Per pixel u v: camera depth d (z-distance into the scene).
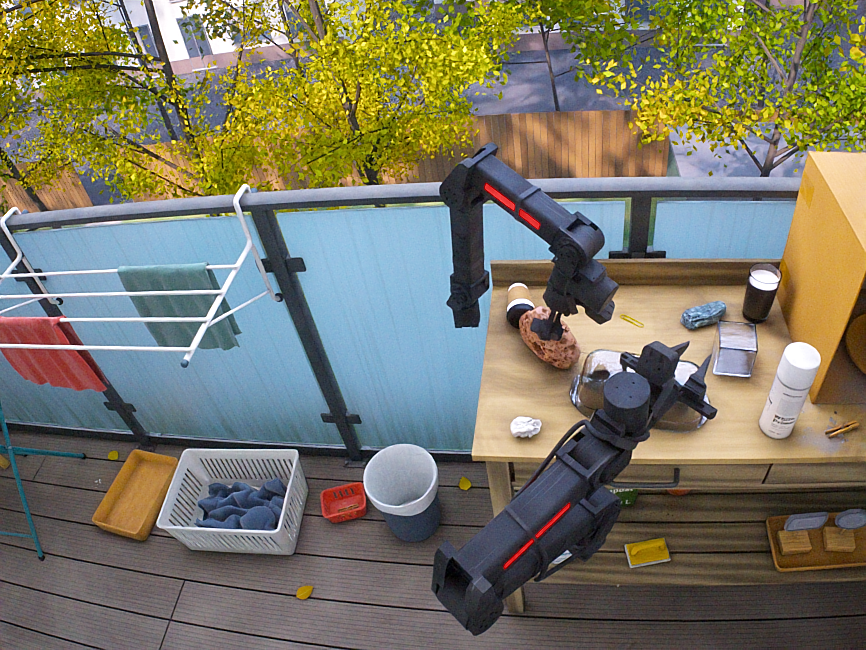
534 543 0.794
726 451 1.103
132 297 1.562
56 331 1.402
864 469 1.116
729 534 1.598
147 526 2.074
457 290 1.327
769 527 1.570
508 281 1.491
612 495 0.934
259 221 1.516
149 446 2.374
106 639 1.806
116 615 1.867
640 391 0.810
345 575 1.916
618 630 1.689
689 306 1.380
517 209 1.064
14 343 1.484
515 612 1.768
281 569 1.951
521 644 1.698
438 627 1.764
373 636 1.763
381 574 1.907
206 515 2.095
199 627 1.824
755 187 1.280
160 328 1.647
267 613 1.844
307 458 2.263
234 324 1.621
